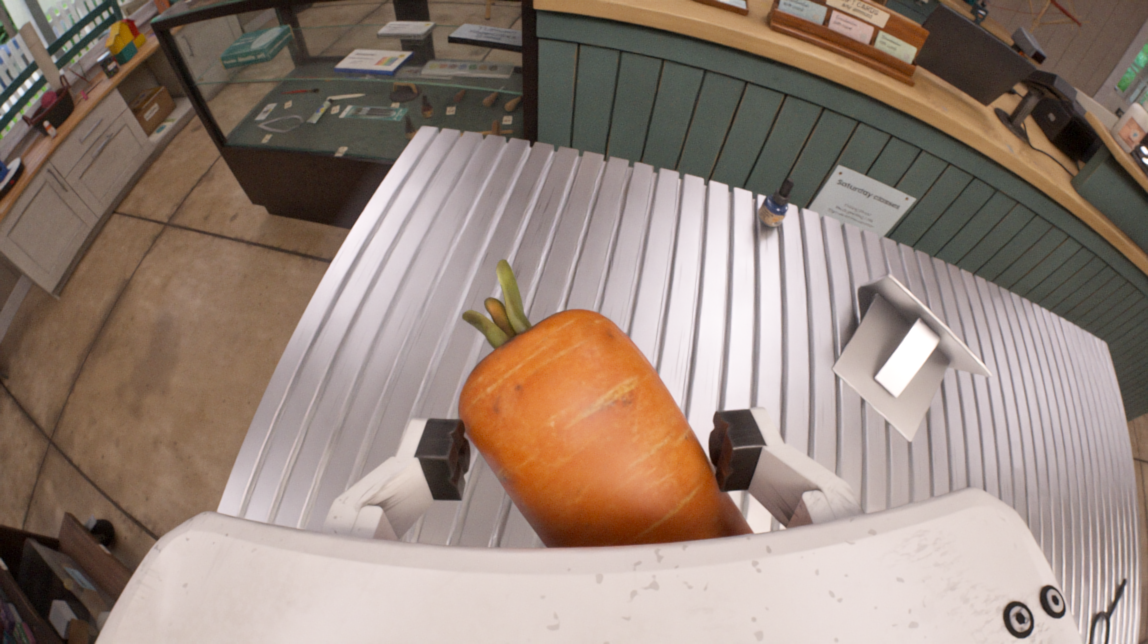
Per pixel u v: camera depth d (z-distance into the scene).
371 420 0.412
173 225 1.509
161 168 1.699
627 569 0.069
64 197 1.188
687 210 0.567
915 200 0.771
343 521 0.086
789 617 0.057
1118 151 0.398
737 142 0.815
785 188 0.509
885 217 0.839
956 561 0.057
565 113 0.864
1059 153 0.631
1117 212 0.508
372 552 0.072
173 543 0.065
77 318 1.249
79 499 0.914
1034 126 0.670
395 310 0.472
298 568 0.067
